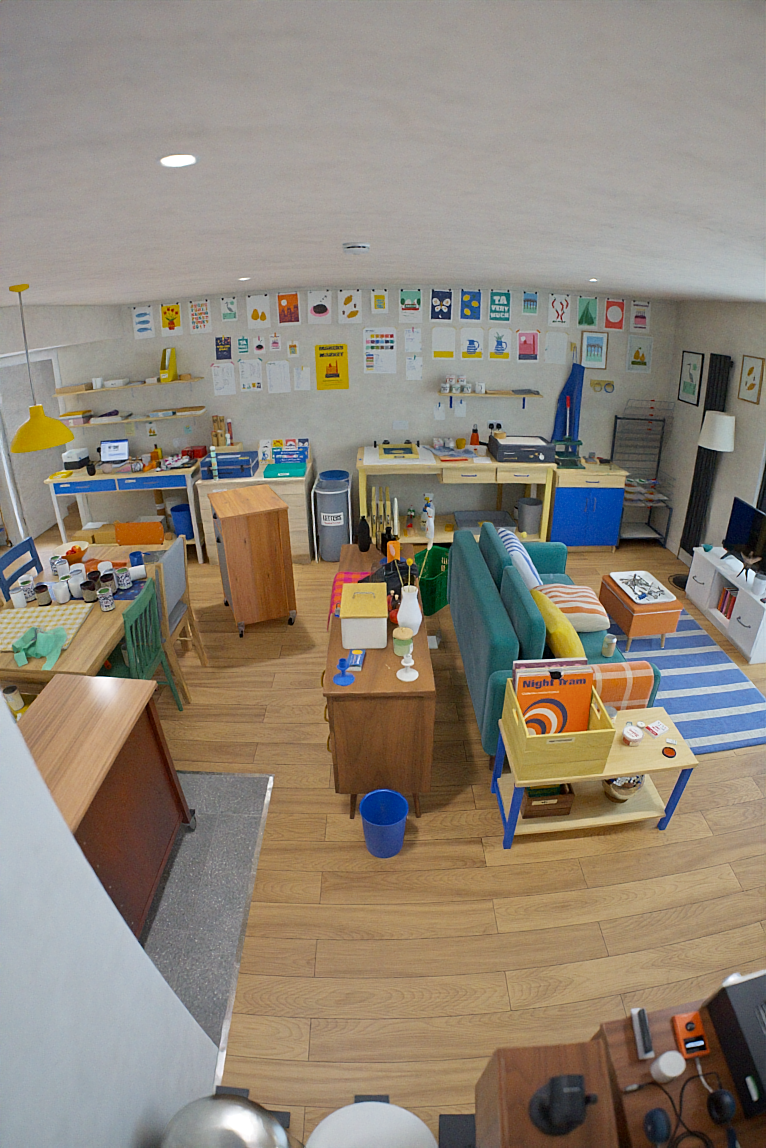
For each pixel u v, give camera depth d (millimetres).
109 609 2600
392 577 2795
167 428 4990
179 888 1967
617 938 1700
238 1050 1373
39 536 5704
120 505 5322
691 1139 583
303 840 2225
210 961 1679
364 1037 1435
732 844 2004
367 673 2083
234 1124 790
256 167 950
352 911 1902
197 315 4526
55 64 403
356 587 2384
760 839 1996
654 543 5139
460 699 3109
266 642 3702
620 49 427
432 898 1948
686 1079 701
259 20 399
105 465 4603
